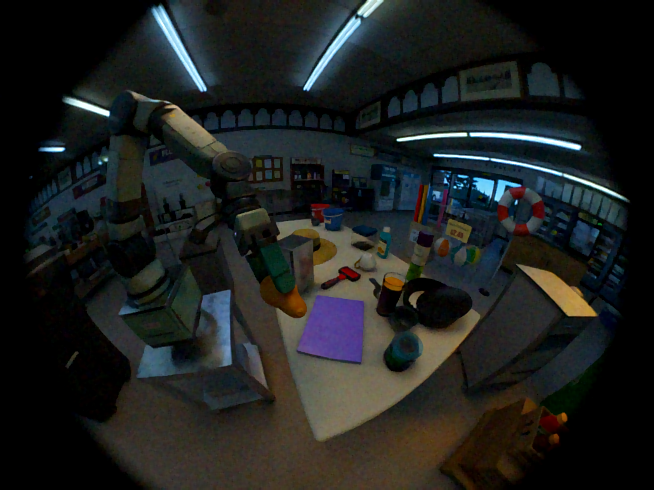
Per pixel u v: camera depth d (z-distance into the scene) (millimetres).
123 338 621
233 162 202
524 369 300
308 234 810
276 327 1182
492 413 300
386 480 216
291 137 3859
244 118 3050
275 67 1609
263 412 571
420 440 380
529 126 751
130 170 151
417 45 826
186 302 381
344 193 4842
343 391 258
